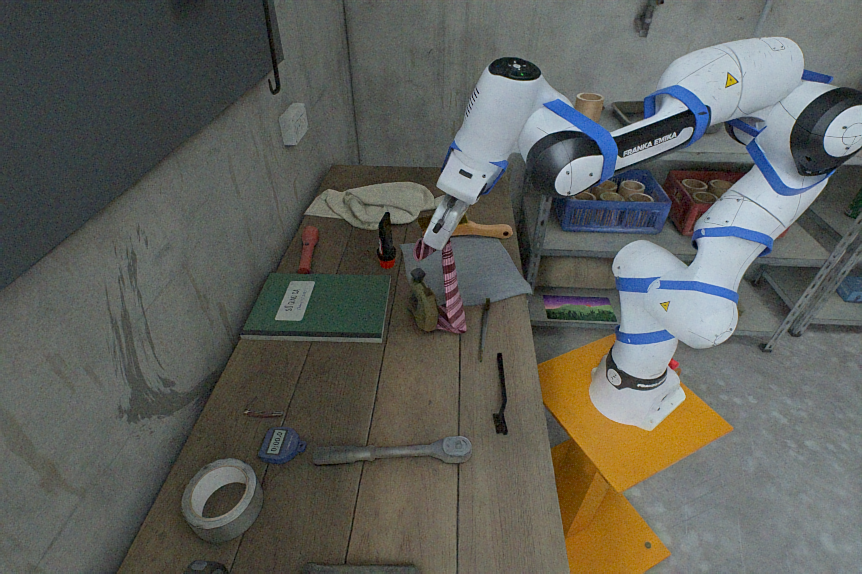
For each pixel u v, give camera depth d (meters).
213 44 0.799
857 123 0.609
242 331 0.951
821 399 1.846
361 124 2.052
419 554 0.633
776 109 0.680
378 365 0.896
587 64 1.829
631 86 1.869
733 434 1.725
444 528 0.659
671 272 0.813
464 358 0.909
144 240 0.675
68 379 0.550
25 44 0.454
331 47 1.617
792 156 0.672
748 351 2.048
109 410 0.619
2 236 0.439
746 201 0.747
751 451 1.670
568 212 1.804
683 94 0.615
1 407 0.469
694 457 1.653
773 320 2.017
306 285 1.067
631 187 1.978
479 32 1.783
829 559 1.392
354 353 0.921
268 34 0.945
